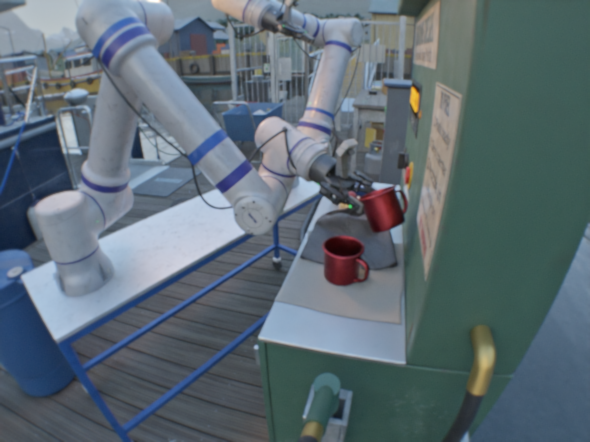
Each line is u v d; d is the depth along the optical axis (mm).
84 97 4298
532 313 411
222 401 1380
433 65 542
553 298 391
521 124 313
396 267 750
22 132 2781
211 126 699
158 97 656
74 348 1603
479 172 351
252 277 2197
